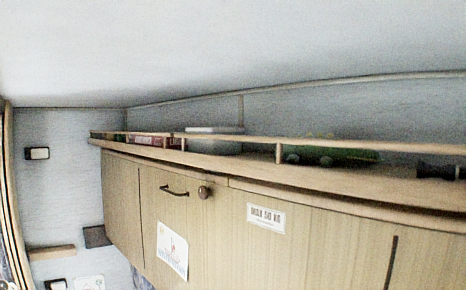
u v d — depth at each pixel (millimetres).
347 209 447
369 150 496
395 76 526
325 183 408
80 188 1557
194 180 801
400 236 372
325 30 319
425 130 490
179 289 907
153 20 294
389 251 384
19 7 204
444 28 246
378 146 345
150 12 270
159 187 898
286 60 488
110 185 1444
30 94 838
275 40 372
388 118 555
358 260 427
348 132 632
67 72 543
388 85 550
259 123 854
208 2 251
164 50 423
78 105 1403
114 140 1306
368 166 535
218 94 984
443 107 457
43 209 1408
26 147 1331
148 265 1103
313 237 500
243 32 342
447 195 269
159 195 979
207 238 762
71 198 1521
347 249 444
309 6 253
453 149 266
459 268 288
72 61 453
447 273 303
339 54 426
